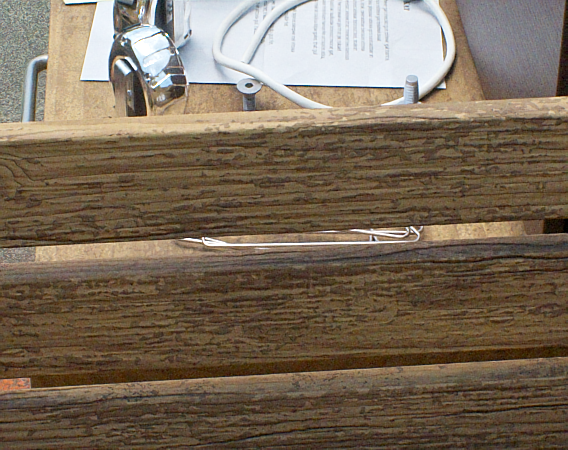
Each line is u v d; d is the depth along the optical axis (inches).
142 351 31.06
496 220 30.25
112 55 38.49
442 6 44.24
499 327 31.52
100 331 30.74
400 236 36.14
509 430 32.87
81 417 31.74
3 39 110.33
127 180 29.11
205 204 29.51
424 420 32.54
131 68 37.89
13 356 30.85
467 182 29.76
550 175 29.84
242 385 32.02
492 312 31.32
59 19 43.63
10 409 31.52
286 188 29.49
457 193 29.87
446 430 32.73
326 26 43.33
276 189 29.48
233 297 30.61
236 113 29.14
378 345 31.48
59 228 29.50
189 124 28.87
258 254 30.61
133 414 31.82
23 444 31.96
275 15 43.39
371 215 29.95
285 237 36.61
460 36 43.08
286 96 39.81
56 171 28.89
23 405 31.57
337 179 29.49
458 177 29.69
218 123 28.90
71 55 42.28
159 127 28.80
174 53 37.73
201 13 43.80
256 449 32.54
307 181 29.45
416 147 29.29
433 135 29.19
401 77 41.48
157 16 40.70
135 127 28.79
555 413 32.75
